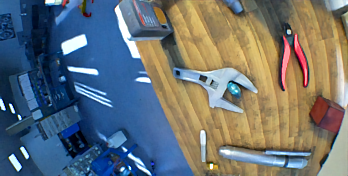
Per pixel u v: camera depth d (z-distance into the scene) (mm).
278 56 191
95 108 2939
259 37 198
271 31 181
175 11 262
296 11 137
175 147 1814
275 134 243
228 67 255
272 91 220
